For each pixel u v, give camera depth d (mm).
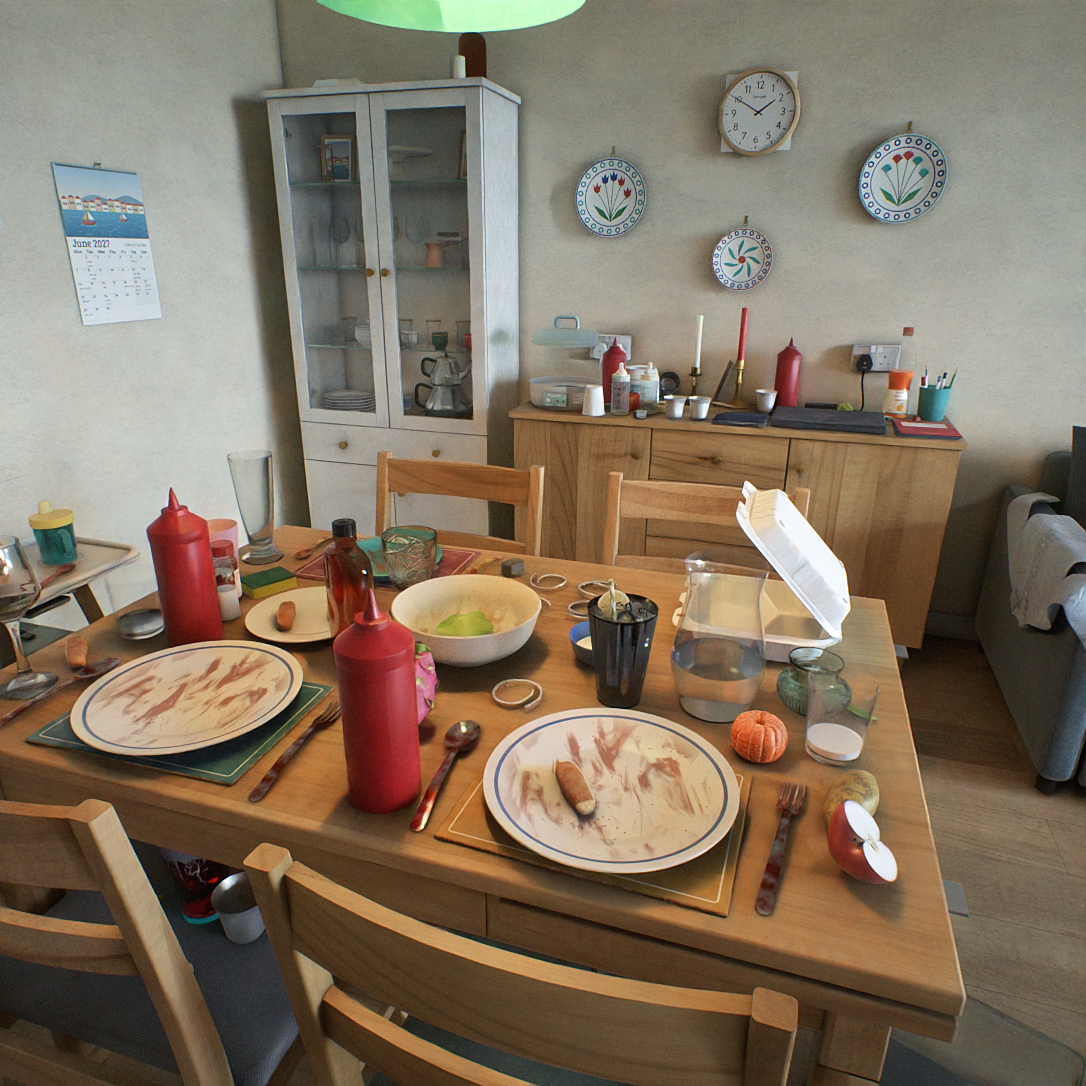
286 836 802
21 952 735
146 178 2374
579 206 2708
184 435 2645
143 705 981
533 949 808
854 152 2424
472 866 743
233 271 2778
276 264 2997
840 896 711
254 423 2982
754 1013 459
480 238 2533
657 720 929
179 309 2560
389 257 2652
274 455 3121
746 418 2439
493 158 2532
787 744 931
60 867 651
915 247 2458
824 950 656
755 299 2655
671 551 2617
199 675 1051
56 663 1103
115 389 2356
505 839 771
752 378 2744
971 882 1722
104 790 872
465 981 517
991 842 1840
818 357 2654
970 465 2620
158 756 894
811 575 1059
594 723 931
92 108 2174
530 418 2602
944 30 2255
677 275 2707
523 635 1069
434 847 767
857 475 2349
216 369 2754
